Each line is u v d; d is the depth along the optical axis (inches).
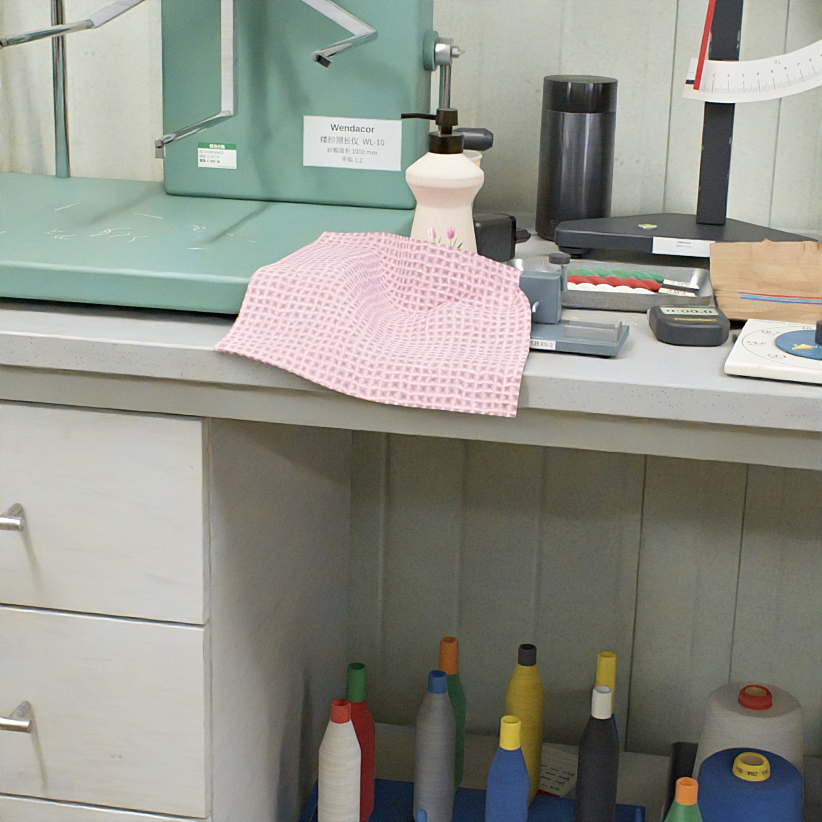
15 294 58.53
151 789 61.71
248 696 65.81
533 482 82.39
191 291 57.27
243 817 66.55
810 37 74.28
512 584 84.07
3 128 82.50
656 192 77.41
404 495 83.84
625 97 76.49
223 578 61.10
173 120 69.47
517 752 67.16
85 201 68.82
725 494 80.74
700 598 82.43
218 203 69.19
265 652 67.80
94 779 62.05
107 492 58.72
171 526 58.62
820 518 80.19
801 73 67.28
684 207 77.36
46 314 58.61
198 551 58.69
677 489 81.12
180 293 57.36
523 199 78.65
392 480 83.74
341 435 78.10
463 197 58.74
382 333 55.91
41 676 61.26
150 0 79.38
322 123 68.32
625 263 68.88
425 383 53.60
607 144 71.36
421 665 86.24
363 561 85.25
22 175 74.12
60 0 71.60
